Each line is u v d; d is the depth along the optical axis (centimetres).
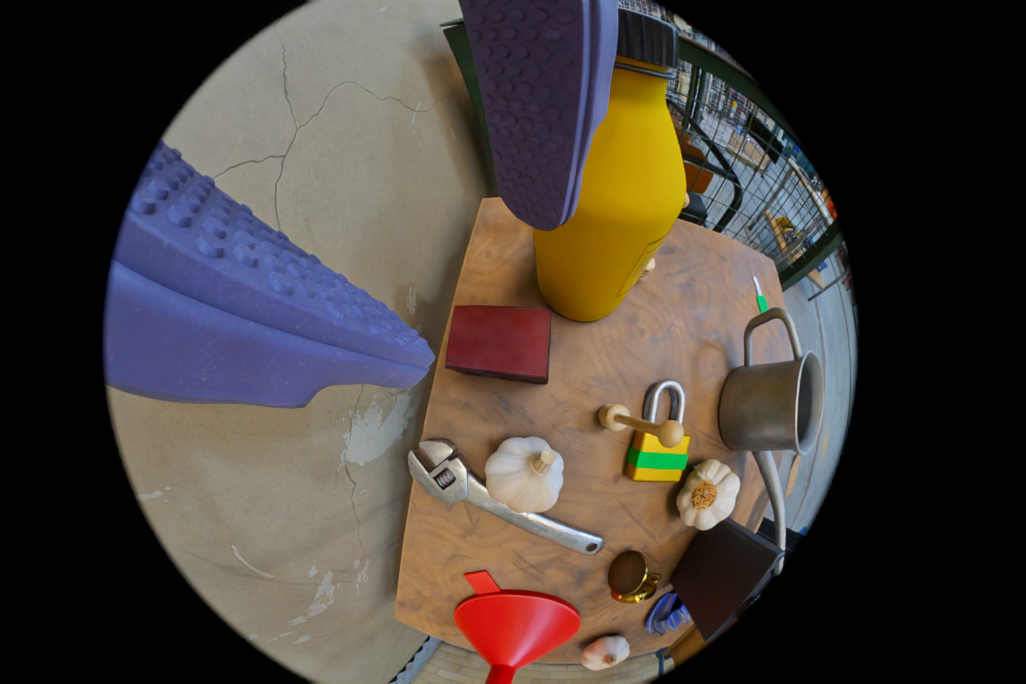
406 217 18.1
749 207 67.7
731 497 6.8
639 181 5.4
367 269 15.3
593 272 11.0
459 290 23.4
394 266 18.2
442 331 28.8
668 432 6.6
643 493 13.7
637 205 6.1
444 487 18.0
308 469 11.3
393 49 7.3
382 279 17.1
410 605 15.2
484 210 25.4
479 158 29.6
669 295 17.0
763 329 11.9
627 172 5.4
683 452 11.9
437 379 21.7
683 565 8.3
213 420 5.3
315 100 5.8
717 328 14.6
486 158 32.1
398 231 17.6
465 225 29.8
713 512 7.3
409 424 24.0
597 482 15.4
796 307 43.6
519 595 12.8
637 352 17.0
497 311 16.1
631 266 9.9
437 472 18.0
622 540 12.8
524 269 21.9
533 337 15.0
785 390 5.1
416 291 22.0
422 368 5.1
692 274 16.5
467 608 12.9
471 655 47.5
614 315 18.4
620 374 17.1
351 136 9.8
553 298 17.4
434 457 18.5
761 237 62.5
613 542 13.1
